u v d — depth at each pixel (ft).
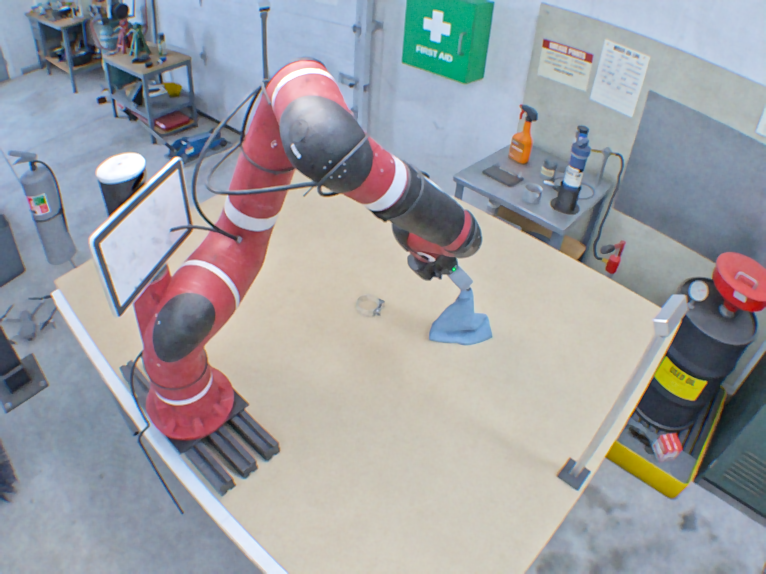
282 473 3.507
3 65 17.936
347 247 5.475
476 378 4.269
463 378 4.262
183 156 12.155
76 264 9.299
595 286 5.246
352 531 3.217
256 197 2.938
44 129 14.135
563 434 3.874
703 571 5.449
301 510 3.304
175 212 2.898
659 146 6.585
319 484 3.467
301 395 4.036
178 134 13.631
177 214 2.925
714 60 5.465
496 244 5.675
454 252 3.146
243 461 3.433
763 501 5.643
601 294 5.156
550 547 5.859
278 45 10.810
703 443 6.560
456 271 3.921
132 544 5.450
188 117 13.403
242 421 3.660
